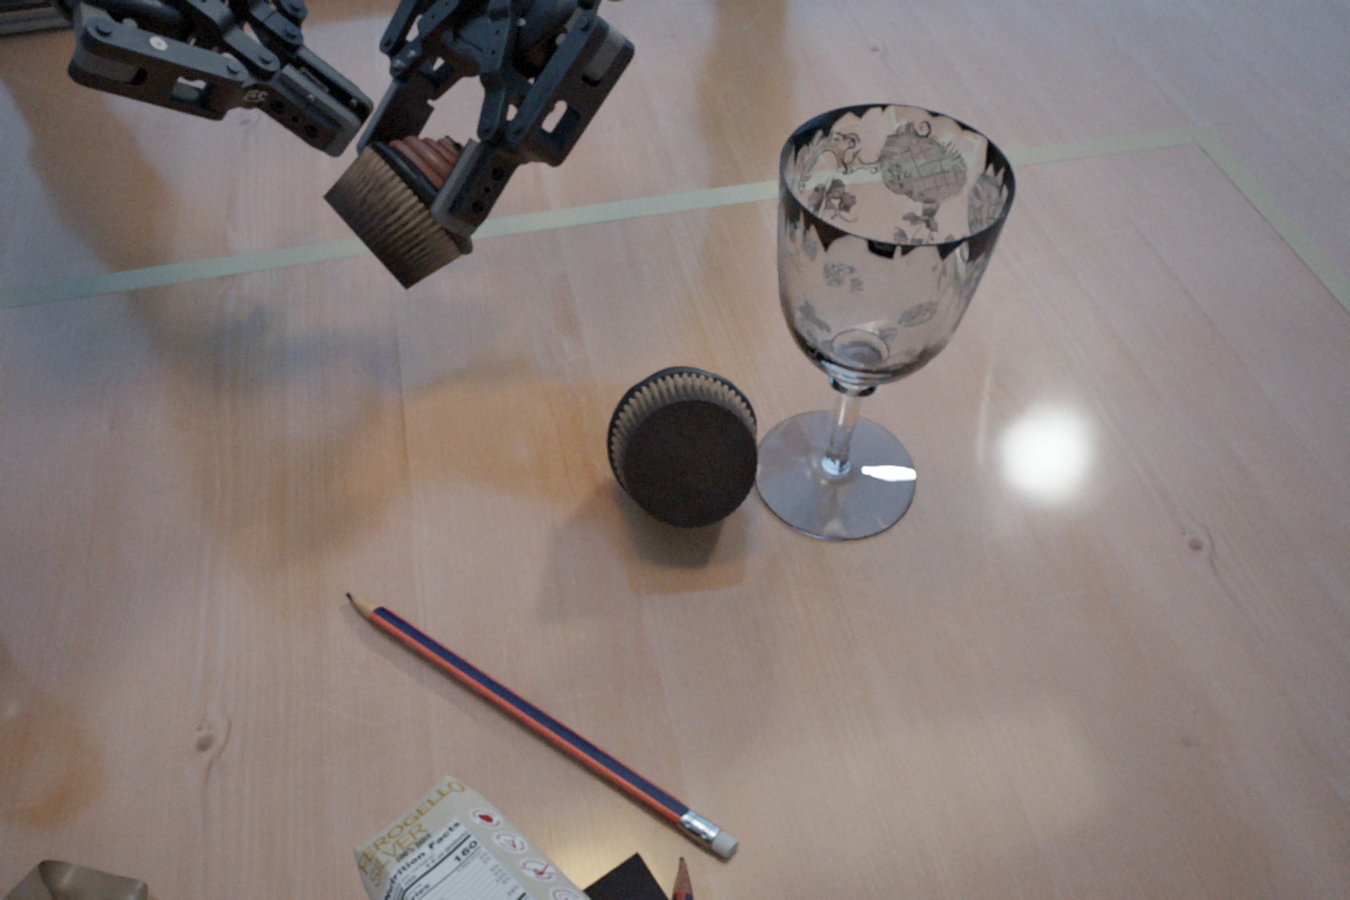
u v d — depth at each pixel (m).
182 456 0.469
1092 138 0.636
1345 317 0.538
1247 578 0.435
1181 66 0.692
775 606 0.424
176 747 0.382
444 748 0.383
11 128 0.630
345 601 0.422
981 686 0.402
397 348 0.513
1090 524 0.451
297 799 0.370
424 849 0.316
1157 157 0.625
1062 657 0.410
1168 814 0.371
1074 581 0.433
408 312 0.530
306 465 0.466
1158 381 0.506
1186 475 0.469
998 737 0.389
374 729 0.388
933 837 0.365
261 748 0.382
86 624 0.413
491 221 0.576
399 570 0.432
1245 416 0.493
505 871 0.299
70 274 0.546
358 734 0.386
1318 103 0.667
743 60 0.686
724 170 0.609
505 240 0.566
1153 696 0.400
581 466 0.468
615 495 0.458
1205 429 0.487
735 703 0.396
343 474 0.463
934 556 0.440
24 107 0.645
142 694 0.395
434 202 0.429
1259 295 0.547
